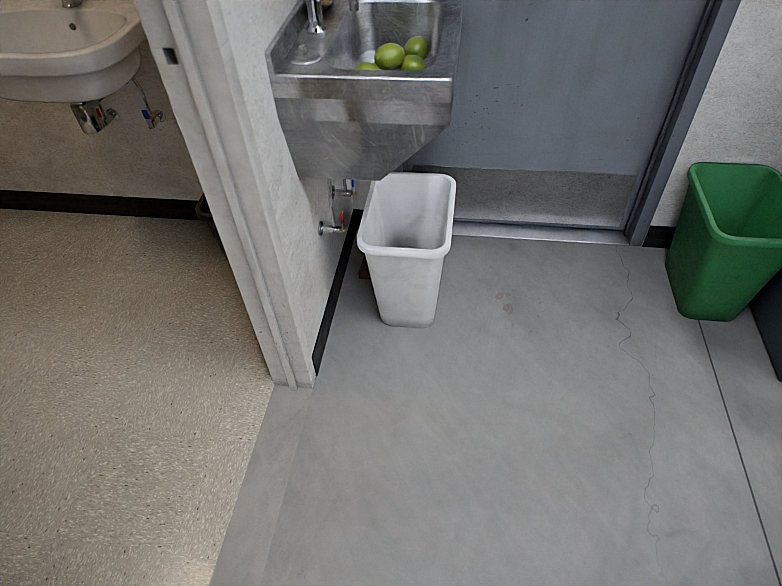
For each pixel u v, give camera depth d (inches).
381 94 43.01
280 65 44.07
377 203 67.10
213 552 52.22
